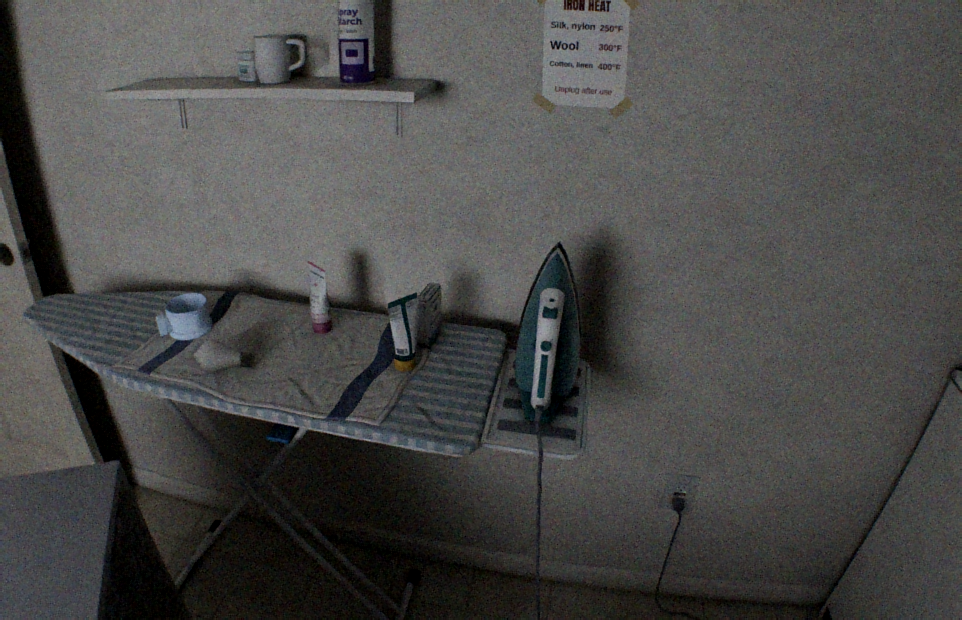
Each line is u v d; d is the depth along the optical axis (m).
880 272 1.071
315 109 1.144
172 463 1.773
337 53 1.084
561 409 1.021
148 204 1.326
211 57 1.128
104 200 1.347
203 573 1.588
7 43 1.190
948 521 0.991
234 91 0.998
